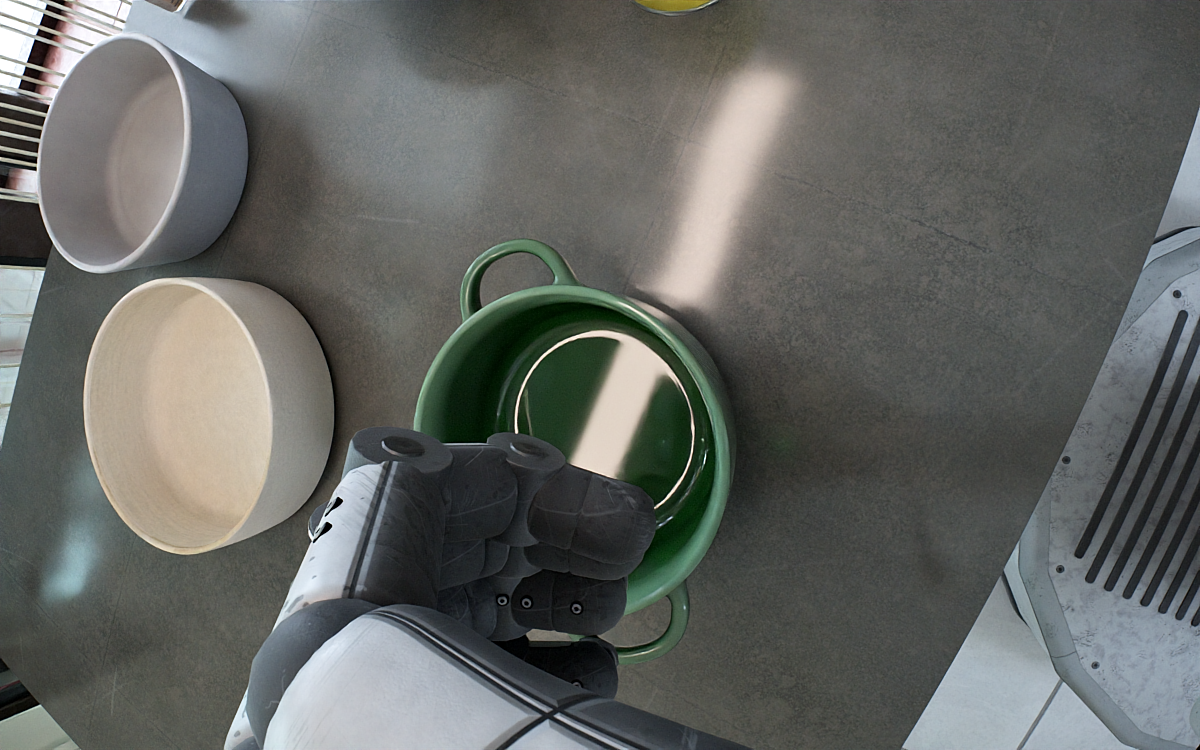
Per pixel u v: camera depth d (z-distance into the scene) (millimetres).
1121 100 269
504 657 72
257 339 352
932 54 297
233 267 427
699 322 326
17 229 634
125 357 415
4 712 792
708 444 312
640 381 327
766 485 312
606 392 332
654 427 323
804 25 317
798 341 311
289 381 358
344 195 400
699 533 259
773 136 319
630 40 346
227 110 412
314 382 376
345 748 60
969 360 286
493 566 155
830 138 311
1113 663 614
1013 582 752
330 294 400
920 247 295
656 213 336
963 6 293
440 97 382
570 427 338
